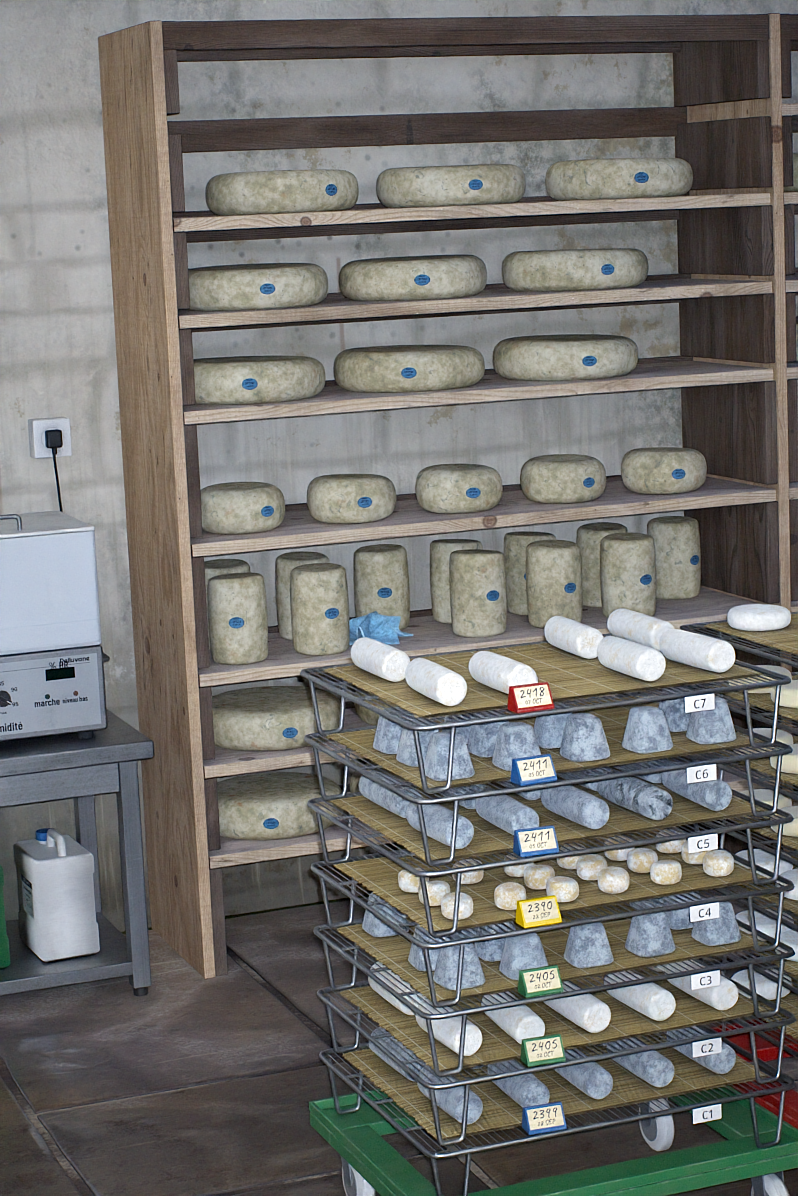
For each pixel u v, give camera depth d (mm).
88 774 5027
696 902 3654
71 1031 4933
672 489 5563
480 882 3787
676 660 3789
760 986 4140
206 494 5215
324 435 5627
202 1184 4129
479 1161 4181
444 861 3515
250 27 4978
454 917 3535
